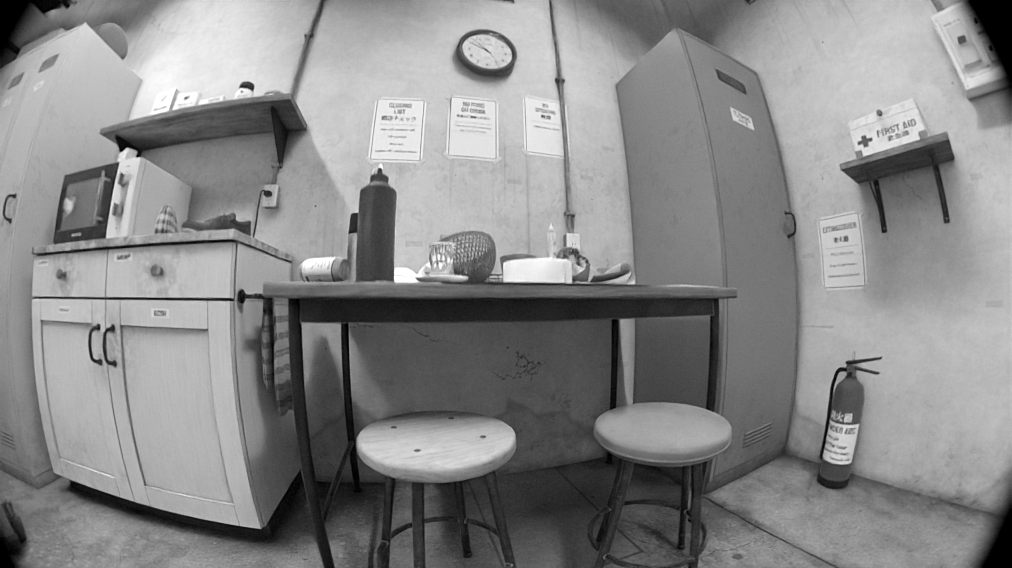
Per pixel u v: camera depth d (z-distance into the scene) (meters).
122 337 0.566
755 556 0.568
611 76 1.478
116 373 0.546
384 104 1.199
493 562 0.729
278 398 0.771
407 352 1.199
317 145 1.133
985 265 0.321
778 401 1.044
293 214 1.108
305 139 1.120
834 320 0.931
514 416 1.288
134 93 0.850
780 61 1.000
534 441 1.305
